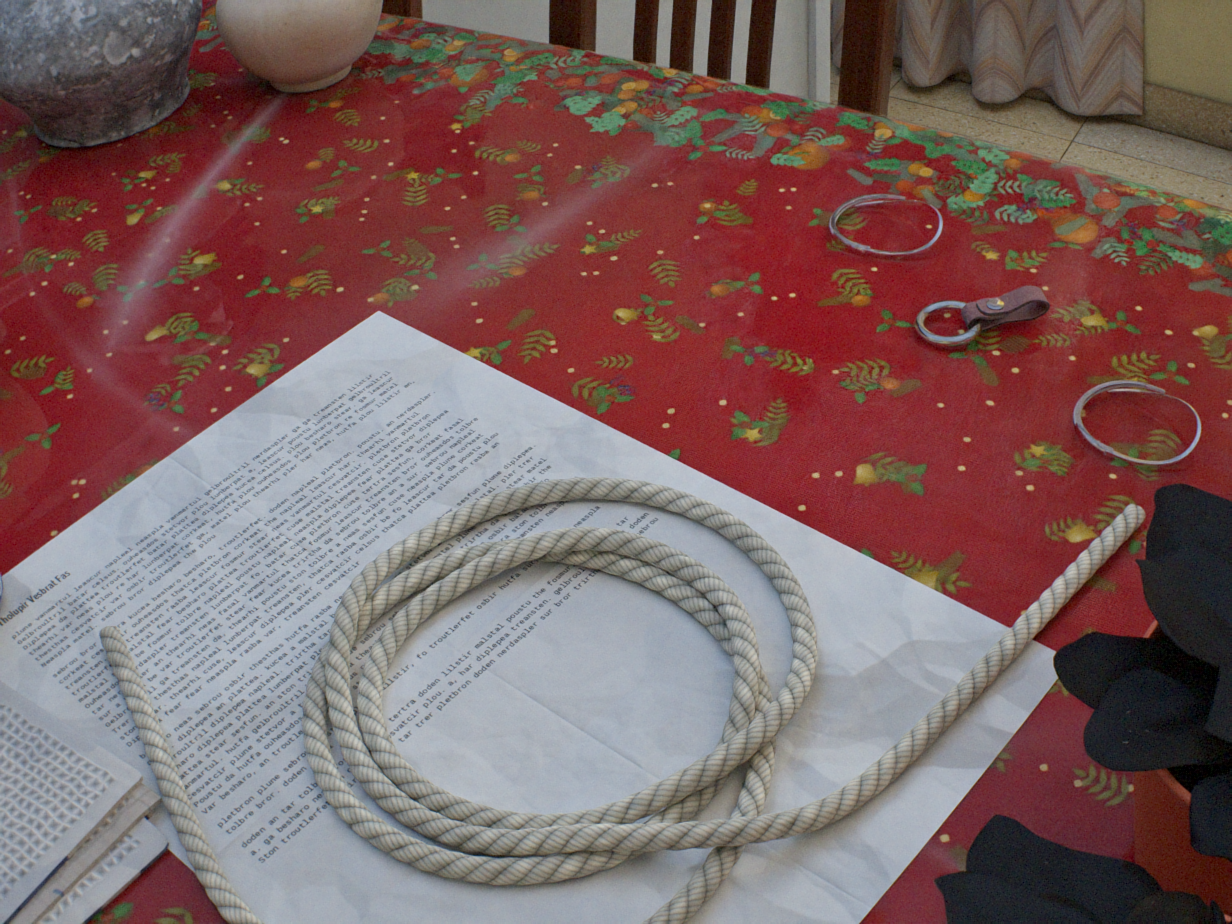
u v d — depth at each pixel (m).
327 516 0.717
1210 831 0.435
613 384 0.780
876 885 0.550
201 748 0.614
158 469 0.750
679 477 0.724
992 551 0.676
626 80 1.021
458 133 0.986
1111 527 0.668
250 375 0.805
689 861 0.563
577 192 0.919
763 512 0.703
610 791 0.590
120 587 0.688
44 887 0.552
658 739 0.608
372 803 0.591
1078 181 0.894
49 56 0.937
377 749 0.599
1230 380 0.756
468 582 0.668
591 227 0.891
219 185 0.960
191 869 0.568
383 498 0.724
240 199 0.944
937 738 0.599
